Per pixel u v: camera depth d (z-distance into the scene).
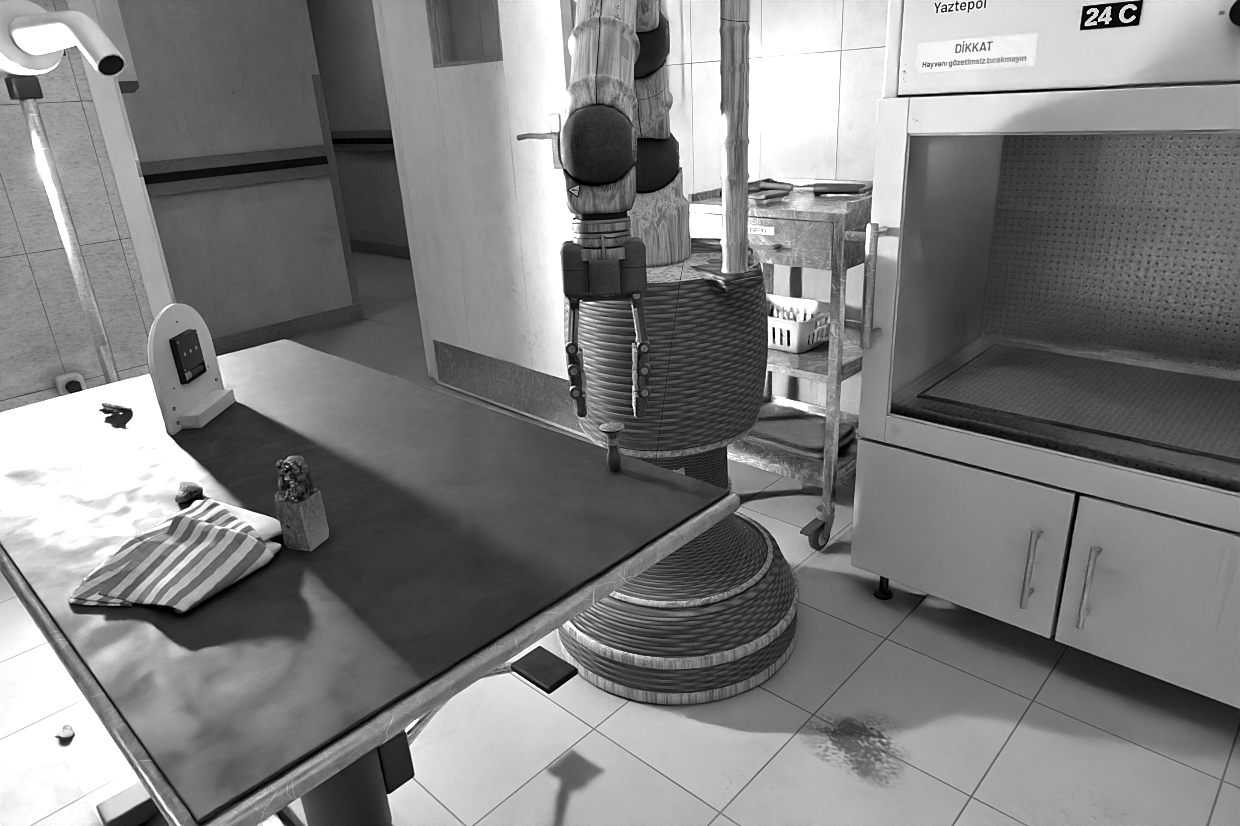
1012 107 1.333
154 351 1.121
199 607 0.749
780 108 2.302
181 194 3.815
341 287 4.503
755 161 2.411
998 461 1.534
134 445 1.131
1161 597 1.407
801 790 1.400
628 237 0.871
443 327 3.319
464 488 0.945
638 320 0.893
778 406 2.403
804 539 2.159
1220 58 1.151
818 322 2.346
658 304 1.392
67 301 2.443
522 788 1.439
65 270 2.422
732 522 1.719
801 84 2.237
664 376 1.431
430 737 1.568
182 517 0.840
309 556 0.823
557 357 2.831
